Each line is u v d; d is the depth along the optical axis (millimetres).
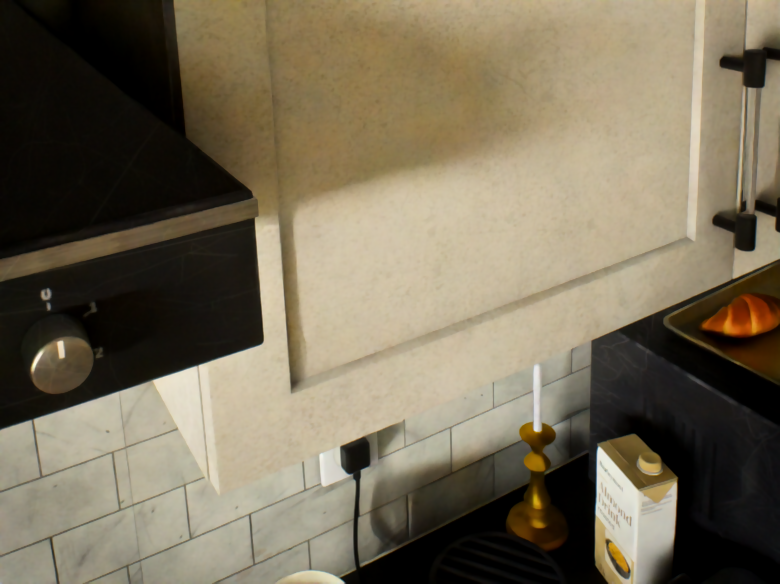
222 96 542
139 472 929
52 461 876
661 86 763
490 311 697
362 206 617
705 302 1176
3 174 363
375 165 618
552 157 707
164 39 540
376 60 605
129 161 387
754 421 954
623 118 744
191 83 530
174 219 378
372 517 1109
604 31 716
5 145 370
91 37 760
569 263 737
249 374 582
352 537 1097
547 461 1132
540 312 718
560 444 1276
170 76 544
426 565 1106
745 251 856
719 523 1019
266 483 1016
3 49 394
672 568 1014
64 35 820
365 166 613
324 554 1077
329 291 614
